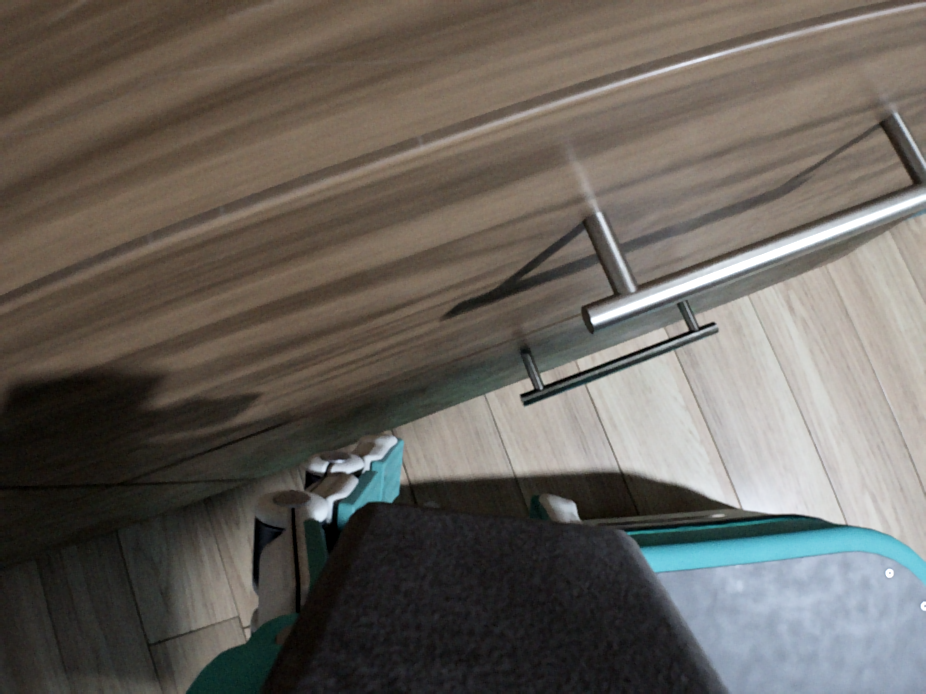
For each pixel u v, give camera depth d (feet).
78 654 2.196
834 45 0.428
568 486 2.321
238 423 0.971
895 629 1.395
